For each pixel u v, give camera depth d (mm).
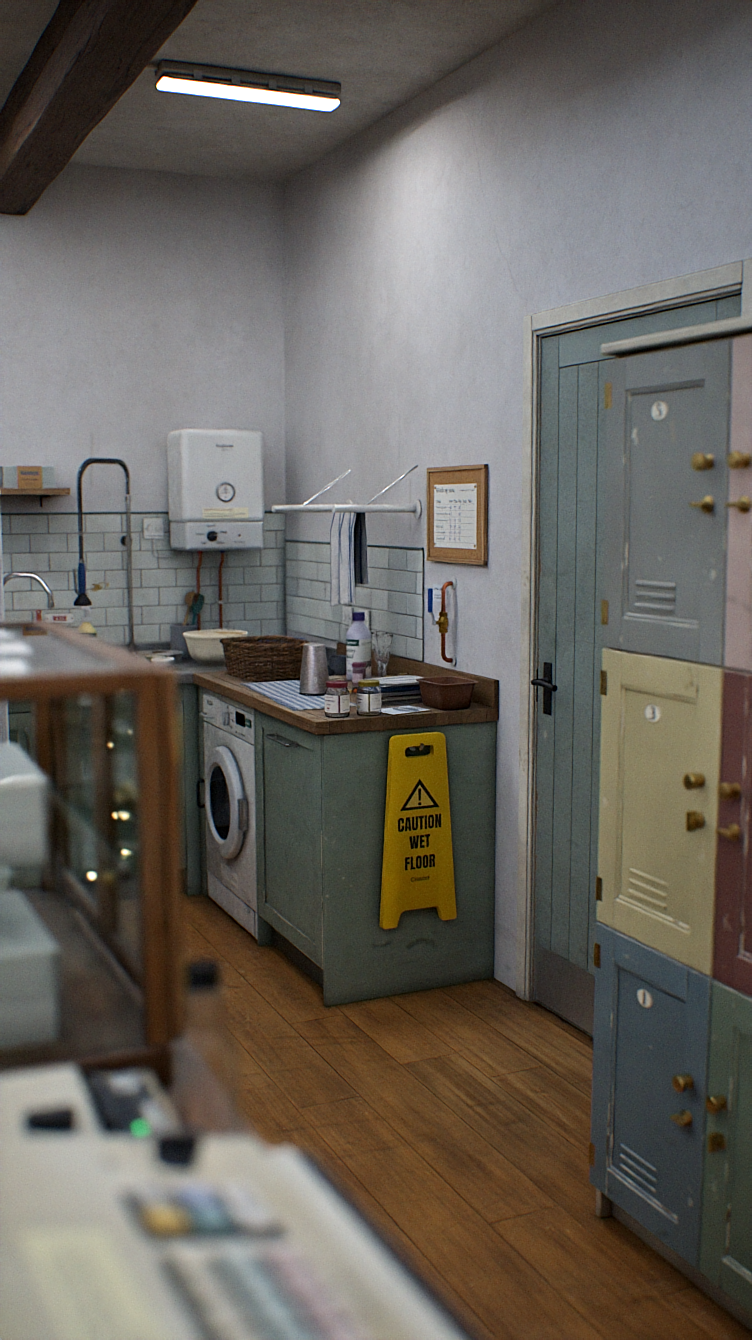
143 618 5507
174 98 4368
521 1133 3138
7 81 4158
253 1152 956
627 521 2503
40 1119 984
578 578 3633
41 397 5236
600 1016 2671
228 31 3745
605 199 3403
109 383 5344
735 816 2249
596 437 3513
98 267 5270
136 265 5333
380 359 4740
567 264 3586
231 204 5470
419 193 4381
